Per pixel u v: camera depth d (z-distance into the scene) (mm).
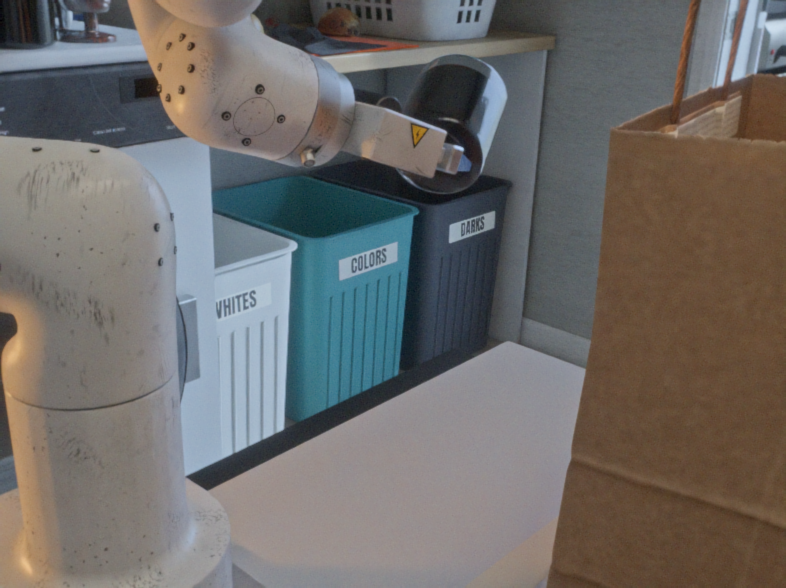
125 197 378
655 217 385
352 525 623
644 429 416
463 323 2517
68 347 382
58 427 398
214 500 502
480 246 2460
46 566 432
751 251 373
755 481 399
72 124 1168
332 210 2421
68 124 1164
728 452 401
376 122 599
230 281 1815
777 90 587
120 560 429
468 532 620
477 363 870
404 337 2454
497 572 582
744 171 365
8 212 368
